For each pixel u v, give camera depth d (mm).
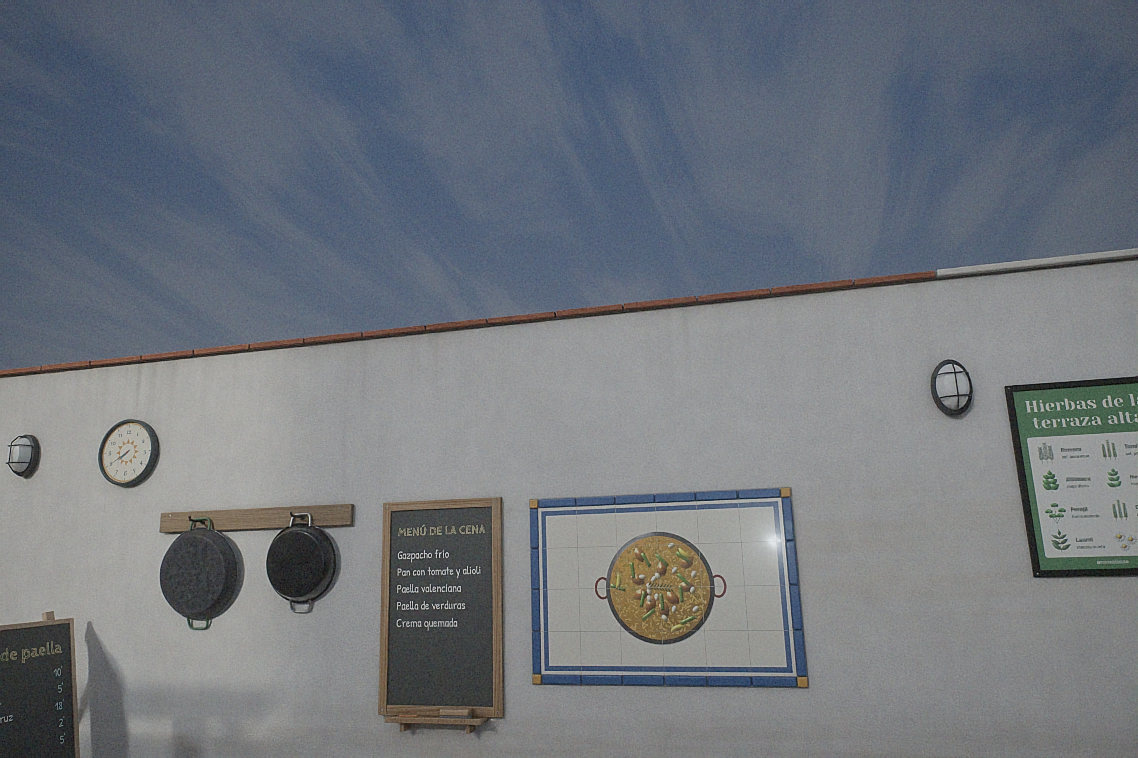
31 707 3022
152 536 3354
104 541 3410
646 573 2788
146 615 3282
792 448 2759
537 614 2851
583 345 3035
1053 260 2642
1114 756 2342
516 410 3050
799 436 2761
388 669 2954
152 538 3352
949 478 2611
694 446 2847
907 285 2774
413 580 3002
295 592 3065
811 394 2780
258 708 3068
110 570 3372
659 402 2914
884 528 2630
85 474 3509
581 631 2804
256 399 3362
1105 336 2580
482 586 2928
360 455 3181
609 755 2704
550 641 2824
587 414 2974
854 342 2780
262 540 3216
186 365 3491
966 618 2515
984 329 2679
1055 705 2406
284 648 3093
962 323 2701
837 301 2824
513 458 3013
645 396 2932
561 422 2994
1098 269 2627
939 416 2659
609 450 2924
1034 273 2675
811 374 2795
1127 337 2563
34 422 3643
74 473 3525
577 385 3008
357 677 2992
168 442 3431
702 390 2882
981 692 2462
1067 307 2627
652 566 2787
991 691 2456
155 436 3443
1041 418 2573
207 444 3378
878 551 2621
